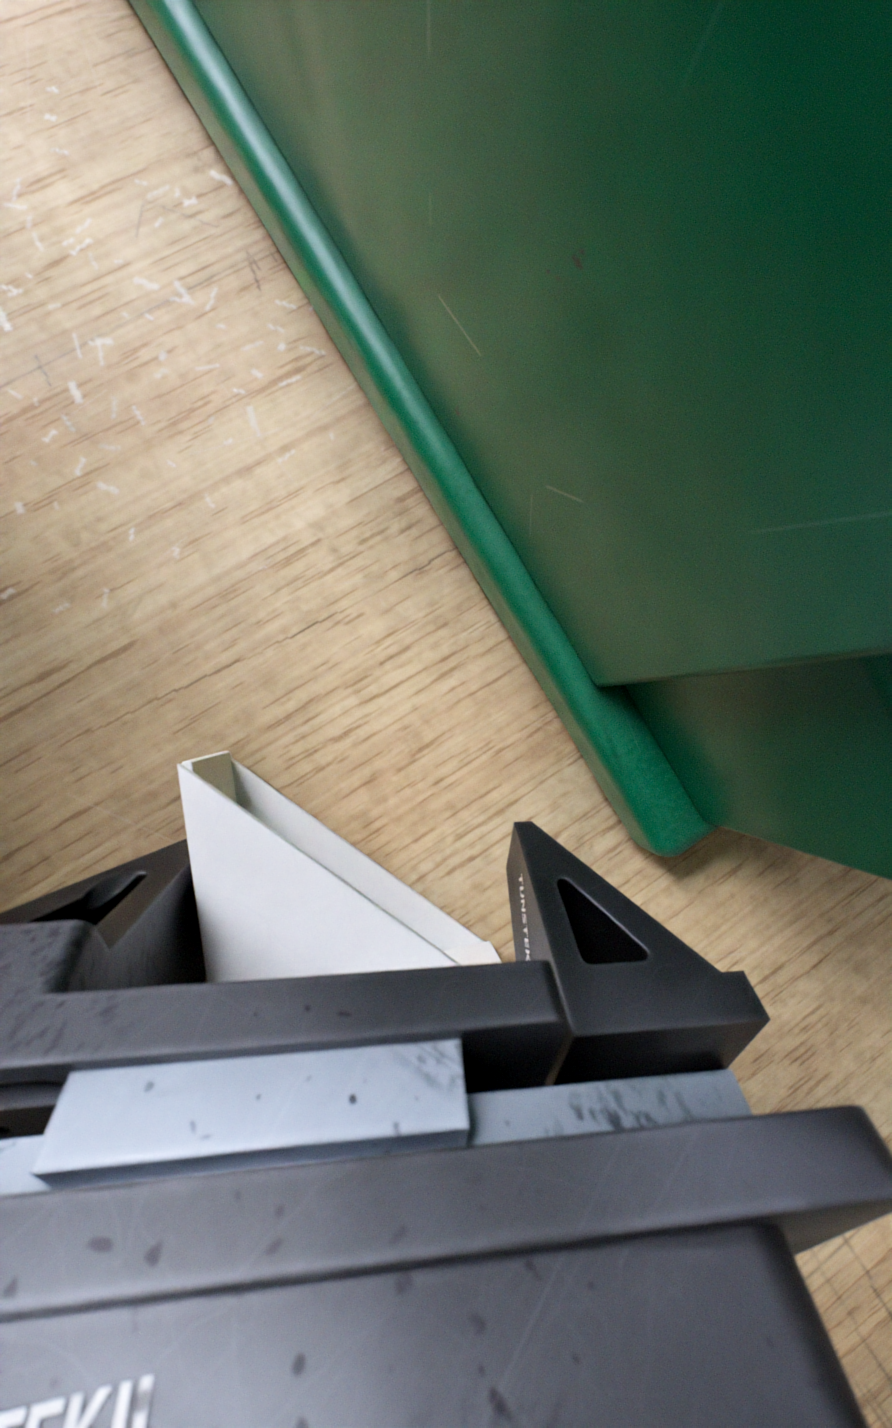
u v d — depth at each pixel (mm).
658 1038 84
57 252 117
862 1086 151
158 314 121
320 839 125
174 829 123
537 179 56
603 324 59
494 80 54
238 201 123
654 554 74
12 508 117
